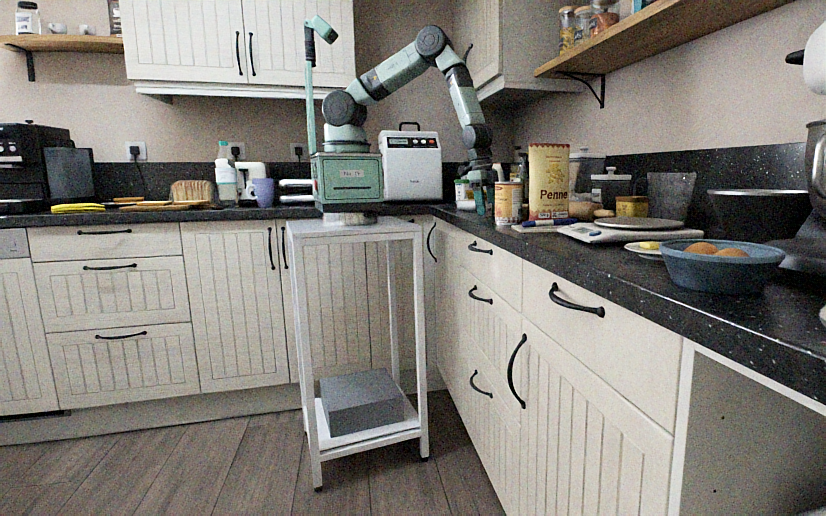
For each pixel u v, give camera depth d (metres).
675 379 0.520
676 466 0.528
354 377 1.801
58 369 1.681
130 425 1.854
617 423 0.644
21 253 1.584
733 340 0.410
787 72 0.996
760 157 1.059
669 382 0.530
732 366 0.440
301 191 2.173
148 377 1.780
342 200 1.459
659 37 1.237
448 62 1.369
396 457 1.698
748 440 0.541
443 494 1.500
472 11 2.042
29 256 1.593
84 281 1.659
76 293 1.657
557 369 0.831
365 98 1.447
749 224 0.843
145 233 1.691
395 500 1.470
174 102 2.139
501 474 1.215
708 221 1.228
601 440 0.691
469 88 1.373
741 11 1.033
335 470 1.619
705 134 1.240
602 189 1.741
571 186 1.672
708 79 1.217
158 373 1.789
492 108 2.602
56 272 1.627
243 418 1.963
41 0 1.913
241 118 2.236
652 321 0.524
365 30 2.332
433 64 1.436
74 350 1.687
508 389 1.115
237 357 1.870
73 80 2.006
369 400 1.616
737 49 1.121
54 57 1.968
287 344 1.920
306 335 1.403
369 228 1.442
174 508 1.422
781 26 1.003
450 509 1.432
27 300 1.614
